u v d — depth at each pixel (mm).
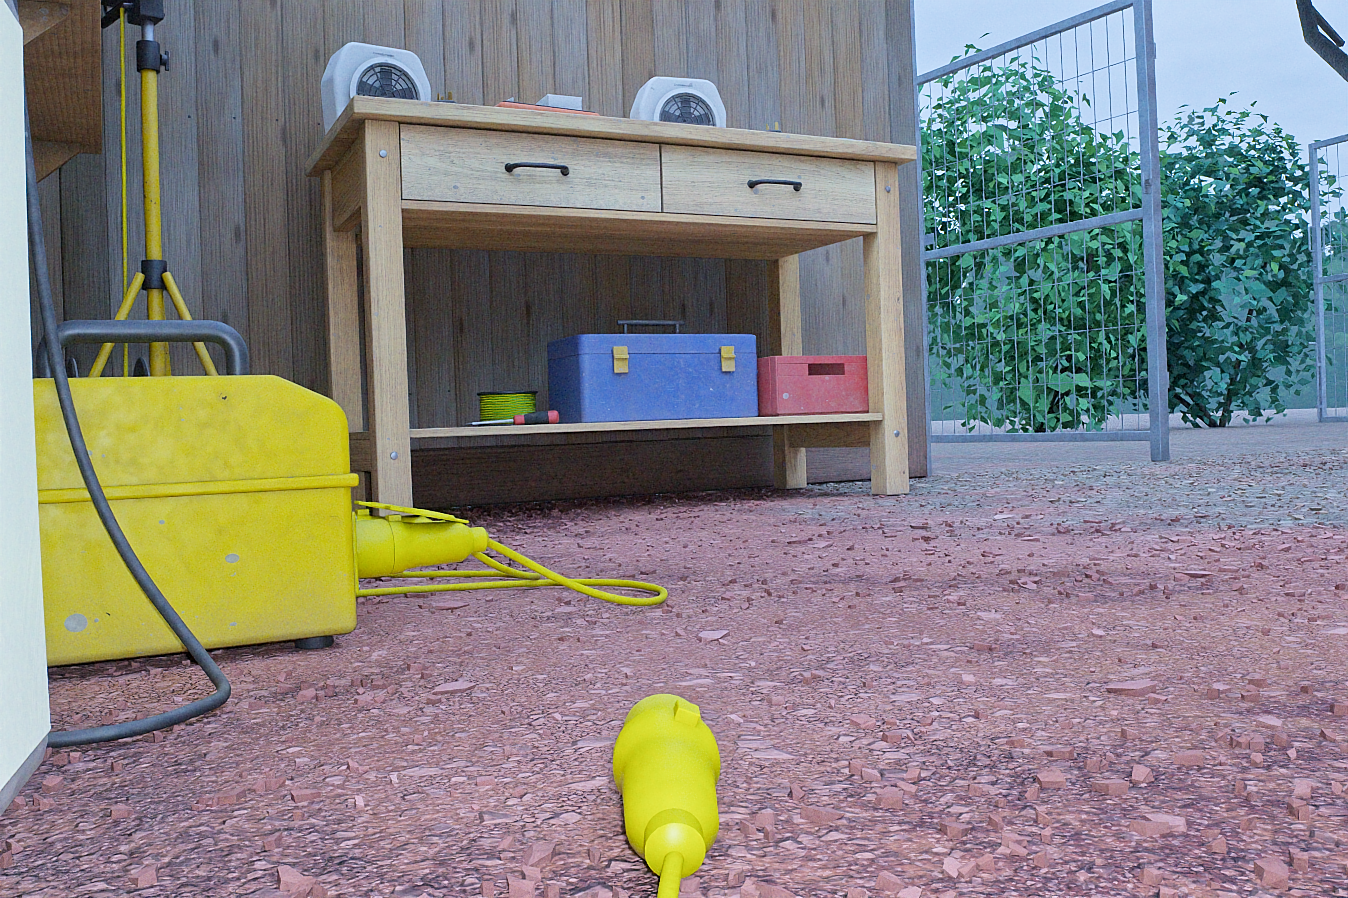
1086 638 1006
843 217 2866
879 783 631
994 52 5000
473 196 2448
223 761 715
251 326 2845
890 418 2925
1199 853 507
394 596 1438
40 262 947
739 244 3042
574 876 513
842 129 3620
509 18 3133
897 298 2935
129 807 616
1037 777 619
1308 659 878
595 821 582
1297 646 924
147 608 986
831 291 3599
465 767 685
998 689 831
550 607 1293
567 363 2780
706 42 3404
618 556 1793
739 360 2886
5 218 213
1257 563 1405
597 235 2817
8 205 216
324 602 1060
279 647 1100
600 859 530
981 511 2366
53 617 950
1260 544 1636
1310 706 748
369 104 2308
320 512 1059
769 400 2892
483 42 3106
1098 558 1520
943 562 1570
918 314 3745
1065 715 749
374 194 2353
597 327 3255
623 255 3284
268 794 643
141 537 984
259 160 2850
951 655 955
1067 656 927
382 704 852
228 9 2812
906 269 3724
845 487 3395
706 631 1093
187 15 2769
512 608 1295
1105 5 4496
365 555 1114
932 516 2286
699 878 491
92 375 2295
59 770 705
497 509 2929
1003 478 3540
